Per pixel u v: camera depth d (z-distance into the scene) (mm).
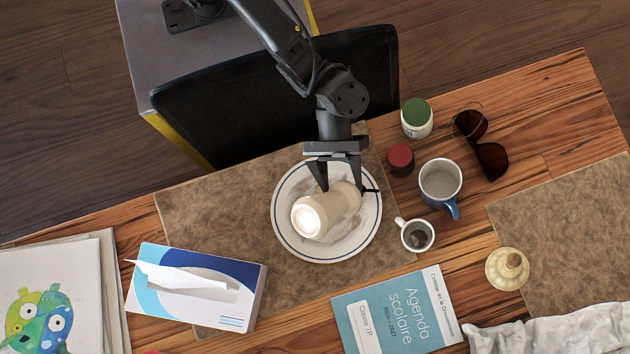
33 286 1372
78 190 2223
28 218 2202
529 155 1446
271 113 1396
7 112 2291
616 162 1439
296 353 1352
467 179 1435
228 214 1421
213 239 1408
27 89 2311
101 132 2270
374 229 1388
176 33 1508
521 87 1484
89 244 1393
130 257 1402
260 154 1511
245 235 1410
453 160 1446
